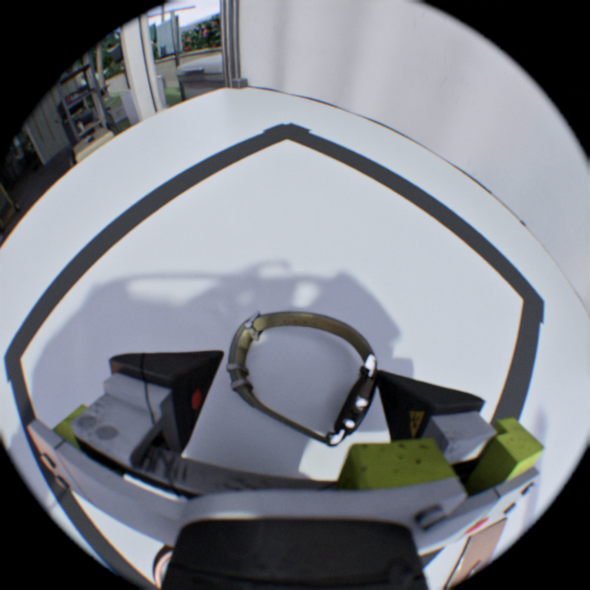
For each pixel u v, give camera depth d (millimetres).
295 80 327
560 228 176
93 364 128
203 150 241
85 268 162
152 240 177
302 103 330
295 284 163
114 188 214
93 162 257
